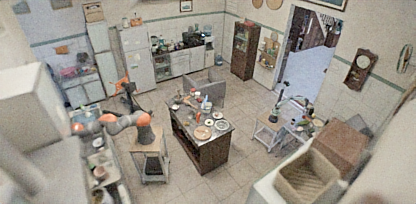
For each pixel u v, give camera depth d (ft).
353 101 10.452
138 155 10.276
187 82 12.598
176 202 8.344
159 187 8.875
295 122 9.586
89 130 5.555
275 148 11.278
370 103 9.594
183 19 15.769
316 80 18.351
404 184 0.984
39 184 3.109
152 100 14.310
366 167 3.254
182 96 9.885
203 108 9.580
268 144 11.512
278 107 9.879
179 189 8.889
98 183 5.923
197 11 16.115
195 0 15.417
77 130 5.518
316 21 22.917
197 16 16.382
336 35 25.701
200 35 15.959
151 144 7.609
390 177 1.353
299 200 2.762
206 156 8.788
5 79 3.595
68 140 4.262
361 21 8.678
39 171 3.482
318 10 10.462
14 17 5.600
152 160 9.176
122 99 13.478
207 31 16.697
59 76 12.033
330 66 11.068
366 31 8.642
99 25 10.999
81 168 3.734
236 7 16.238
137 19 12.219
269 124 10.290
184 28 16.304
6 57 4.458
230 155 10.736
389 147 2.417
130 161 9.905
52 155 3.850
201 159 8.674
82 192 3.279
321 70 20.310
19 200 1.874
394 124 3.840
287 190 2.991
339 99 11.215
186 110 9.531
